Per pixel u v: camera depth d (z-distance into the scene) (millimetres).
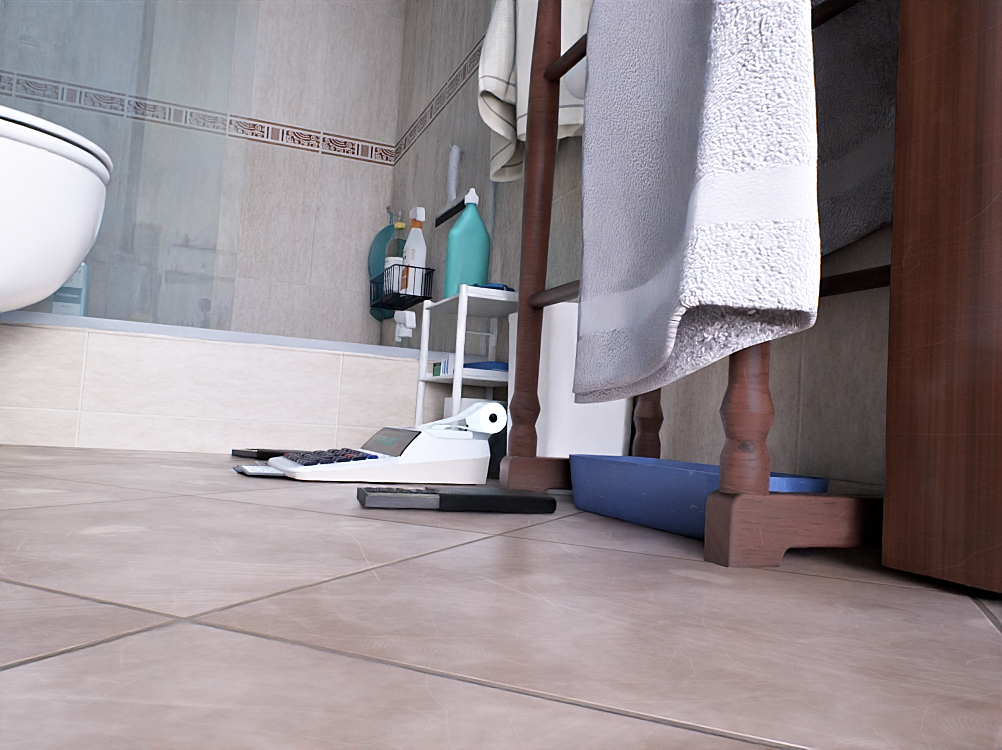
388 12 2742
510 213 1639
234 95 2540
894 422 541
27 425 1336
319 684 259
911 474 525
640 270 685
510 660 298
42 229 955
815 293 475
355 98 2687
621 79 746
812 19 782
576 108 1265
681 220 601
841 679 301
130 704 231
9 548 449
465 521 700
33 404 1341
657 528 726
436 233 2151
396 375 1578
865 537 587
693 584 474
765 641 351
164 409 1417
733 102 517
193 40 2499
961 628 402
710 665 309
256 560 461
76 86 2371
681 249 528
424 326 1578
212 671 265
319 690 253
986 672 324
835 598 459
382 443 1141
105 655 274
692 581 483
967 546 485
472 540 591
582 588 441
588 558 544
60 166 961
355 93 2687
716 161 514
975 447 486
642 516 746
